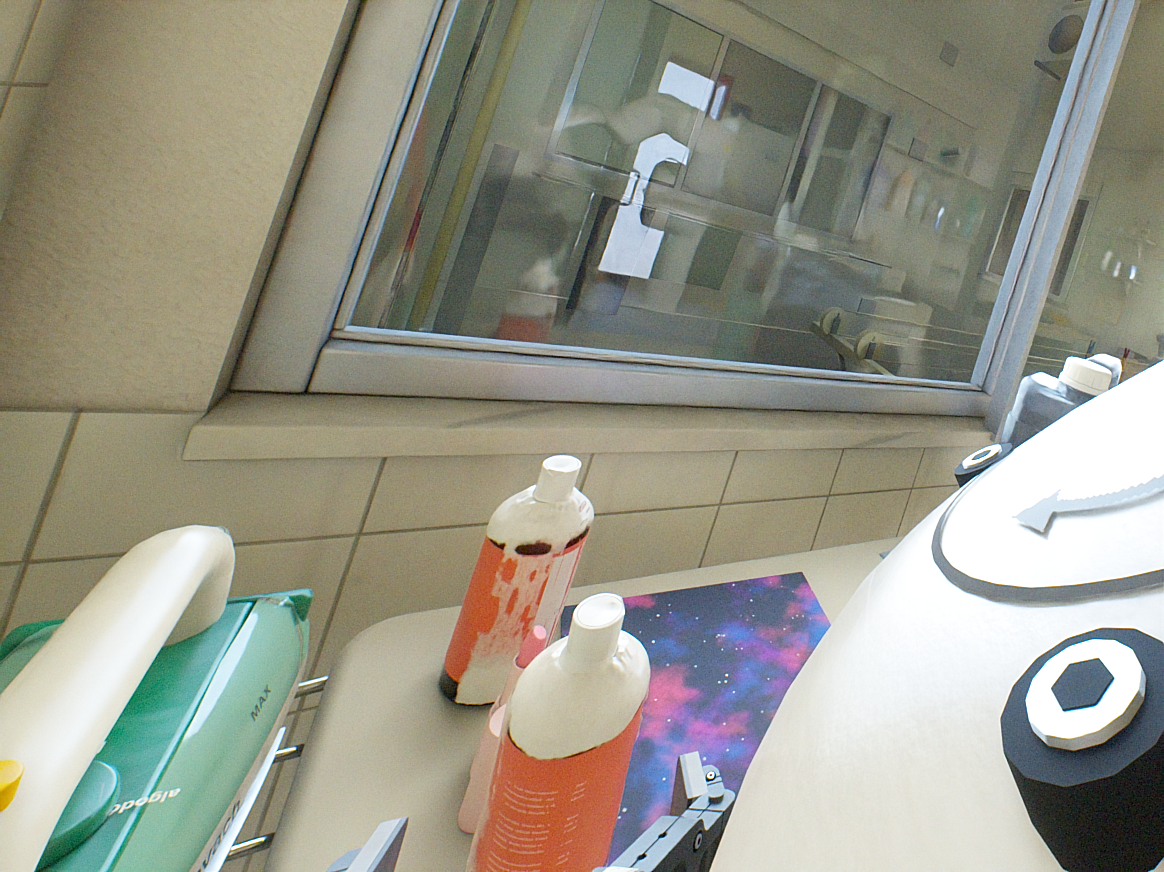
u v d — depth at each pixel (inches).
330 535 16.61
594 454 20.84
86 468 13.57
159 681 9.64
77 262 13.07
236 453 14.59
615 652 10.15
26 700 7.00
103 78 12.82
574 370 21.17
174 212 13.82
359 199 16.63
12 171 12.22
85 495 13.64
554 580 13.52
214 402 15.13
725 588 19.05
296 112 14.76
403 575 17.90
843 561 22.79
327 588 16.79
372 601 17.53
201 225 14.12
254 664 10.63
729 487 24.64
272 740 11.08
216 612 10.83
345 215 16.51
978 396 36.41
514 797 9.01
